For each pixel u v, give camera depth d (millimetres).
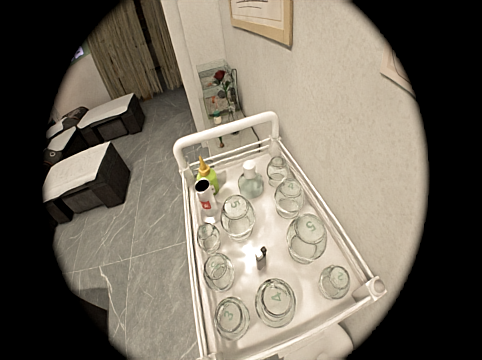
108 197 1474
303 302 327
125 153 2155
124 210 1540
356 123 288
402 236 234
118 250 1282
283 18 402
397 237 245
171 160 1910
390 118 219
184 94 3115
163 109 2832
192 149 1985
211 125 1102
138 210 1517
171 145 2100
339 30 259
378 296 249
